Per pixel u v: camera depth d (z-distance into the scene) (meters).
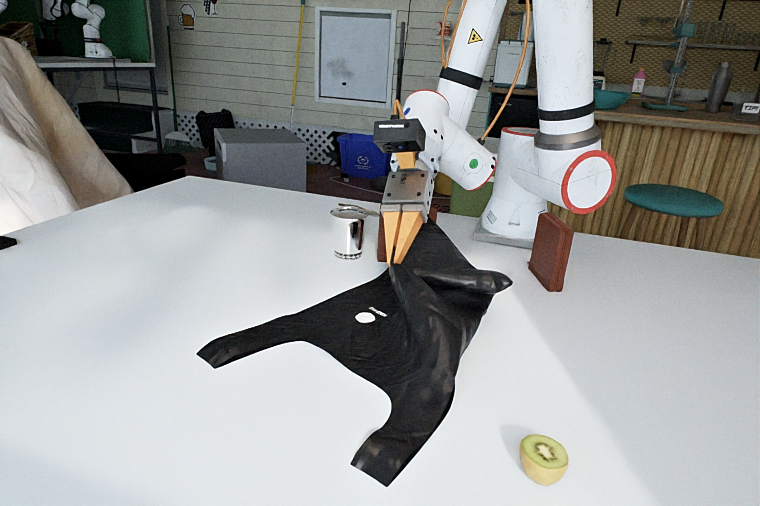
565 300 0.835
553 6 0.782
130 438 0.490
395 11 4.395
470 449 0.505
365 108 4.793
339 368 0.619
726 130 2.089
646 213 1.924
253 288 0.806
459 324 0.629
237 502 0.430
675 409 0.584
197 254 0.919
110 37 4.553
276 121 5.108
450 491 0.454
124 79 5.515
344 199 1.314
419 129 0.710
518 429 0.536
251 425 0.517
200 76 5.205
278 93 5.002
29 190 1.867
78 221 1.041
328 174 4.736
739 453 0.523
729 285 0.937
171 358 0.617
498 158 1.064
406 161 0.762
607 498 0.458
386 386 0.586
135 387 0.562
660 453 0.516
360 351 0.648
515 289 0.863
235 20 4.887
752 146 2.278
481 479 0.469
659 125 2.169
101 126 5.321
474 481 0.467
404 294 0.661
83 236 0.966
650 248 1.103
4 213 1.912
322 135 5.039
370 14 4.484
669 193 1.955
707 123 2.113
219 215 1.132
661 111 2.418
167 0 5.021
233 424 0.517
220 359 0.611
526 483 0.468
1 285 0.764
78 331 0.660
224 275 0.844
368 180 4.613
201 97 5.278
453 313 0.641
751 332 0.771
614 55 4.009
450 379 0.564
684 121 2.136
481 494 0.453
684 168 2.382
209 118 4.914
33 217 1.905
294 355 0.639
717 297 0.883
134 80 5.481
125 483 0.441
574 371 0.644
